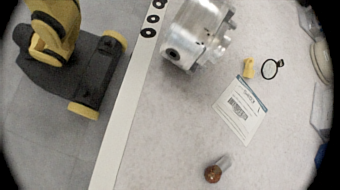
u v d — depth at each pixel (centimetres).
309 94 30.5
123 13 130.7
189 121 22.0
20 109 92.4
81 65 93.8
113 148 18.7
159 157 19.7
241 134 23.3
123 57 120.2
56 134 95.1
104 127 103.8
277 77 28.8
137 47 23.0
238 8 31.3
